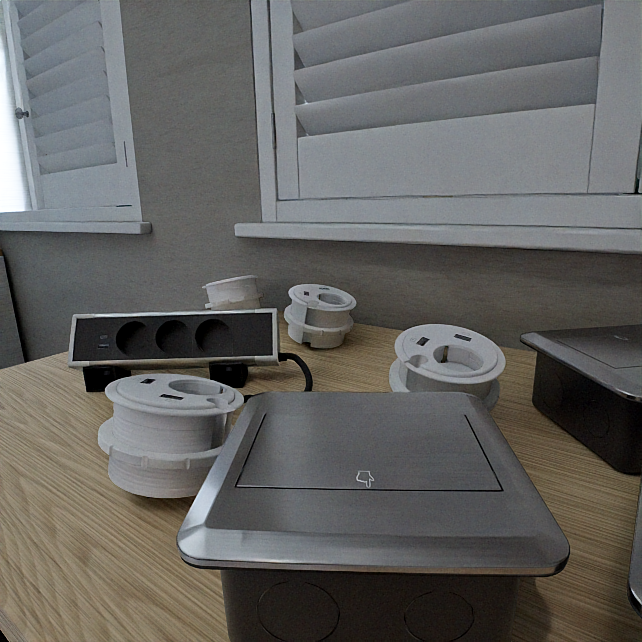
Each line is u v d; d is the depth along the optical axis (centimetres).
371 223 73.2
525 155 57.5
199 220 96.7
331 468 21.6
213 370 50.8
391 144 68.0
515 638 20.6
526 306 61.2
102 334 50.6
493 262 62.5
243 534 17.5
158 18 90.5
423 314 70.6
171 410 28.4
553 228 54.7
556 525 17.8
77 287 137.4
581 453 35.7
